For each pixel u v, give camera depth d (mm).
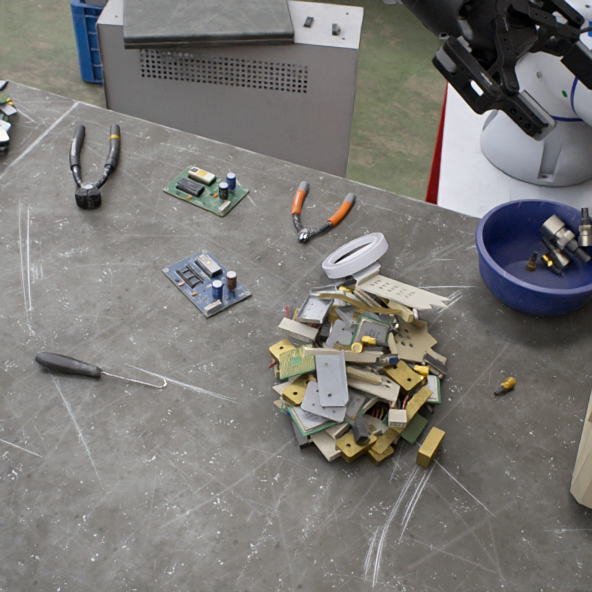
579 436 998
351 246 1169
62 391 1011
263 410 1004
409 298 1051
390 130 2861
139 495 925
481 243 1091
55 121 1353
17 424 978
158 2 1883
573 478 939
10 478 932
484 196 1382
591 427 987
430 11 715
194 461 955
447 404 1021
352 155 2765
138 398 1008
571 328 1109
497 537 909
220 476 944
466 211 1356
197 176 1261
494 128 1423
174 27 1818
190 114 2013
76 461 949
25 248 1165
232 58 2070
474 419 1008
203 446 969
